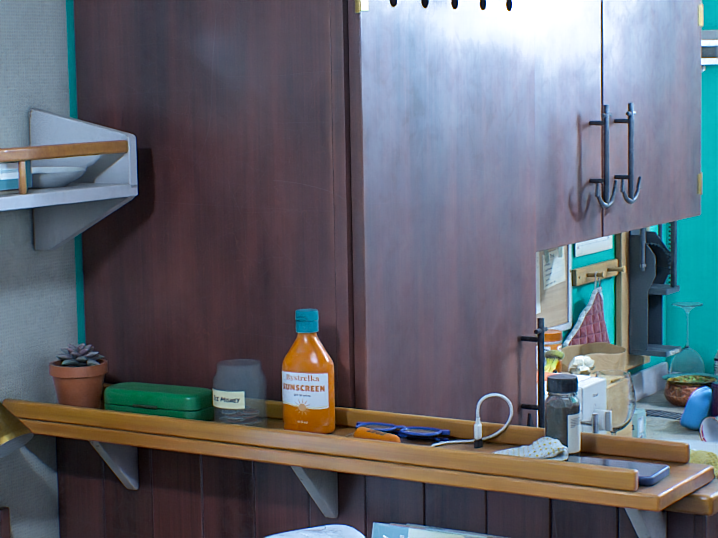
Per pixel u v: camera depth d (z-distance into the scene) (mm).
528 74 2784
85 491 2585
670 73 3683
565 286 4071
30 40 2524
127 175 2440
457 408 2632
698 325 4586
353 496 2334
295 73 2400
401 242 2469
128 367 2612
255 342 2484
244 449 2277
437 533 2253
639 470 2053
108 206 2464
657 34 3614
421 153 2506
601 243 4241
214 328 2520
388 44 2416
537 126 3159
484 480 2092
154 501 2517
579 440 2163
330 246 2400
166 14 2506
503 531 2218
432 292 2551
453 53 2573
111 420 2395
